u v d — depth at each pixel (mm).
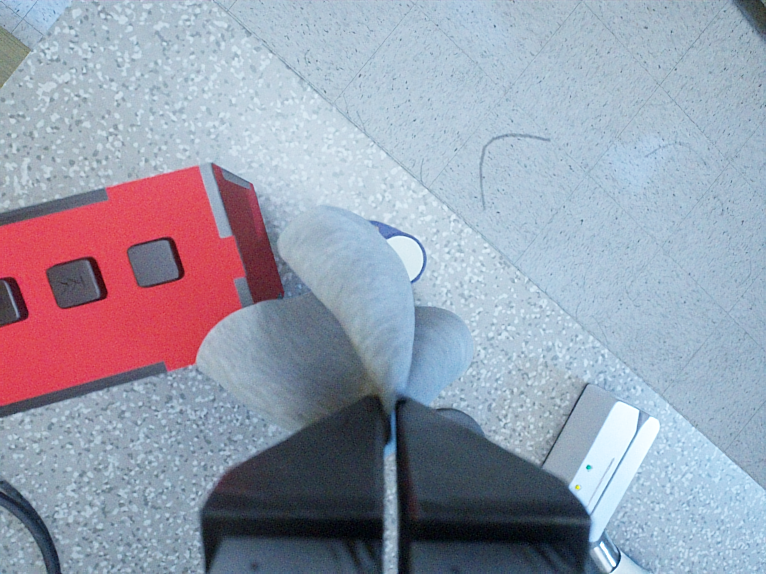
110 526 269
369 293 133
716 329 1374
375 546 66
